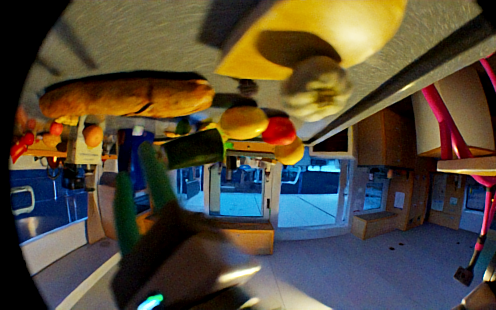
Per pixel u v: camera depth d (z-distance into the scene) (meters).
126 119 0.239
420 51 0.055
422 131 1.027
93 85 0.069
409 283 0.769
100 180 0.904
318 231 2.095
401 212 1.983
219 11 0.058
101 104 0.085
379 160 1.734
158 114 0.135
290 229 2.073
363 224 1.943
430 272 0.759
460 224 1.229
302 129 0.370
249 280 1.113
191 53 0.098
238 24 0.073
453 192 1.438
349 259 1.446
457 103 0.468
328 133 0.329
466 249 0.677
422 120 0.994
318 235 2.098
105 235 0.857
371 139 1.885
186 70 0.123
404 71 0.088
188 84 0.134
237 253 0.061
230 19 0.067
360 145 2.132
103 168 0.952
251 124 0.212
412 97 1.148
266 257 1.541
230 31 0.079
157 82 0.115
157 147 0.840
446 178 1.537
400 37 0.054
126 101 0.103
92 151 0.390
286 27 0.054
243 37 0.065
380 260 1.300
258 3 0.054
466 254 0.604
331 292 0.950
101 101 0.084
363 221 1.951
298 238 2.038
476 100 0.319
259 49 0.075
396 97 0.118
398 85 0.103
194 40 0.082
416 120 1.151
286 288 1.037
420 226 1.919
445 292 0.400
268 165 1.752
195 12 0.054
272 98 0.206
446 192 1.607
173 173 2.194
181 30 0.067
